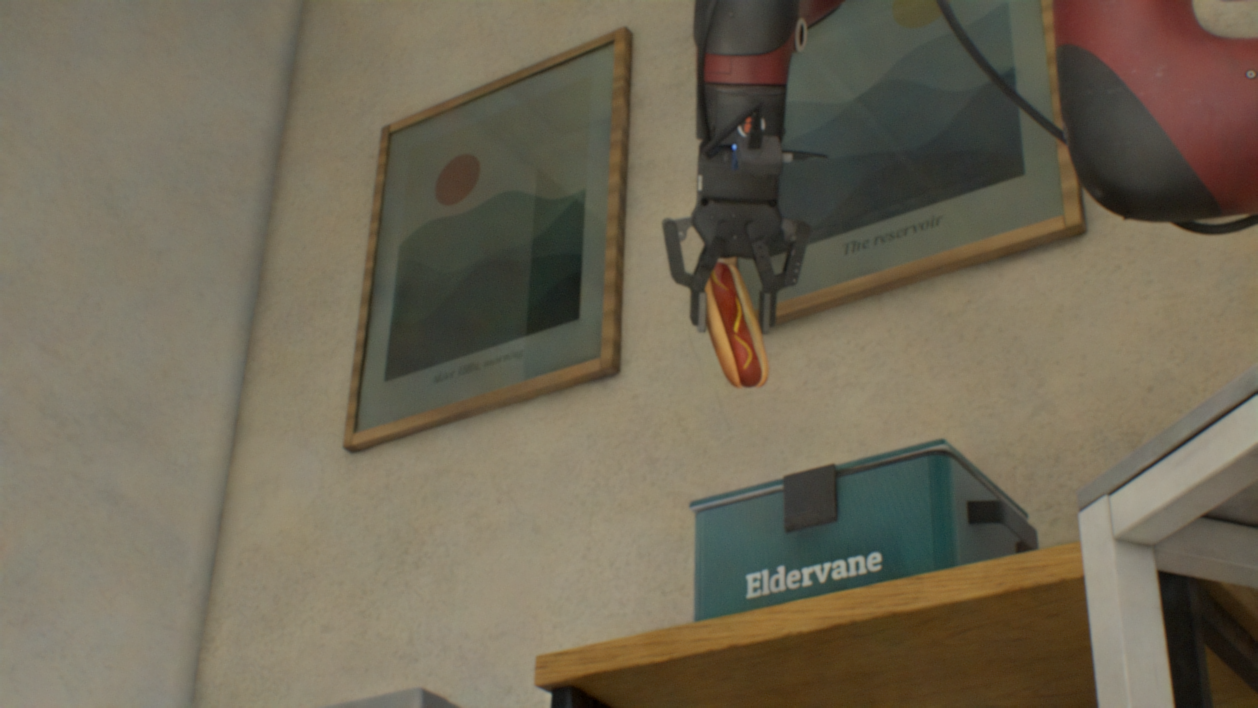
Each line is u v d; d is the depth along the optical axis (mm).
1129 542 1160
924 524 1718
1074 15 1371
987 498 1804
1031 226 2159
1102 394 2029
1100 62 1348
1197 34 1349
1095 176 1359
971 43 1443
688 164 2578
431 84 3018
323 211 3036
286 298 2989
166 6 3040
